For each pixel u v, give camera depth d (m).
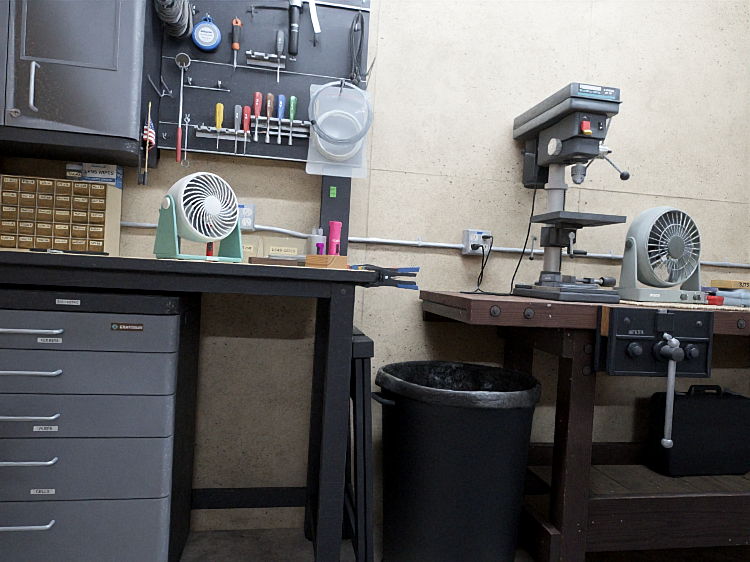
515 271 2.165
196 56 1.941
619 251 2.364
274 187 2.083
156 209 2.006
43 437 1.400
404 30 2.160
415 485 1.682
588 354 1.709
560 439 1.747
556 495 1.753
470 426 1.616
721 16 2.426
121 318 1.418
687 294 2.013
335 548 1.541
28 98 1.582
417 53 2.172
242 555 1.909
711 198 2.442
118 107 1.628
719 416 2.162
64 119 1.601
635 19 2.347
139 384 1.431
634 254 1.984
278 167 2.084
